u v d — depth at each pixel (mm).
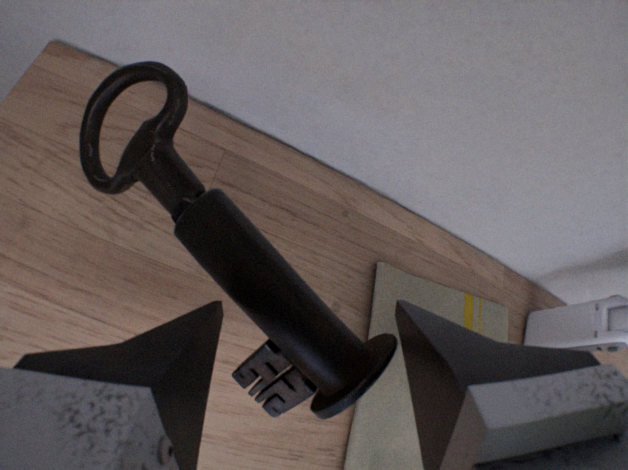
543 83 164
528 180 239
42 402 56
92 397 60
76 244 184
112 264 192
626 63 135
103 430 53
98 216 193
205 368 102
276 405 128
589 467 54
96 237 190
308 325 116
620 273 317
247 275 116
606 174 206
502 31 146
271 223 245
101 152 201
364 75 196
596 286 359
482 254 344
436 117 211
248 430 205
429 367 89
